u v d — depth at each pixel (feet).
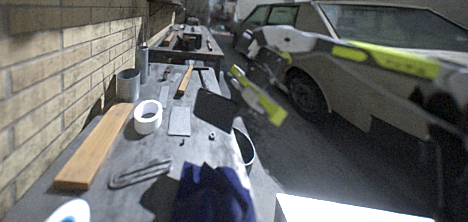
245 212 0.831
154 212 0.866
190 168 1.100
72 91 1.389
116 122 1.435
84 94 1.551
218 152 1.249
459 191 0.609
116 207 0.879
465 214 0.593
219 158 1.199
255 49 1.078
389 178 3.139
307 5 5.328
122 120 1.463
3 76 0.868
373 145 3.929
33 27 1.017
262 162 3.335
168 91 2.111
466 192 0.586
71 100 1.383
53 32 1.166
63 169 1.010
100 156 1.108
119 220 0.826
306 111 4.688
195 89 2.200
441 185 0.682
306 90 4.794
